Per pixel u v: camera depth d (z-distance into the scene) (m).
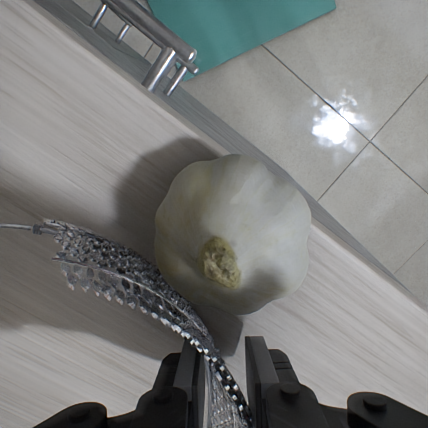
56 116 0.107
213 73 0.868
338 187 0.983
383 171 0.974
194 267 0.089
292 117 0.913
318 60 0.870
